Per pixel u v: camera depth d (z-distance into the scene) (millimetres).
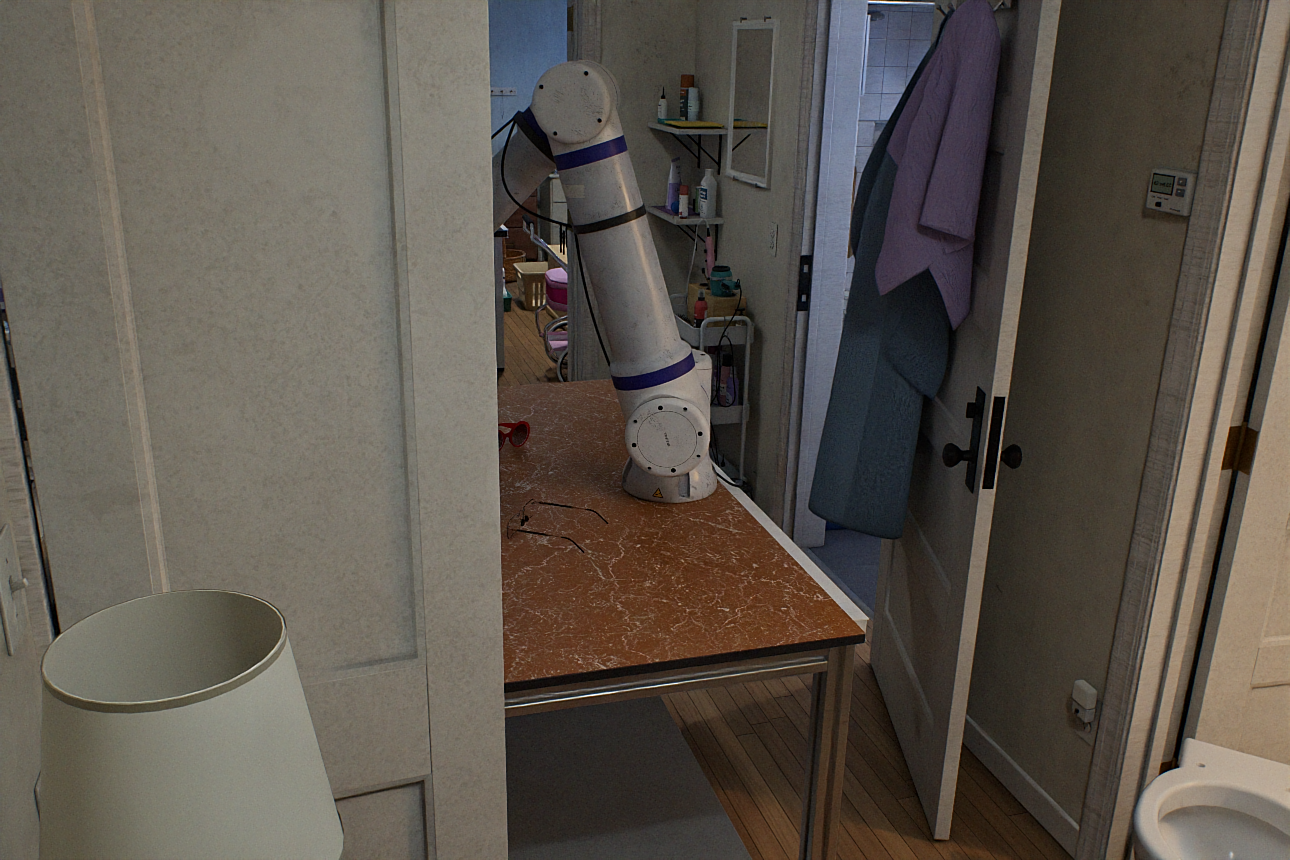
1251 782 2163
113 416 1163
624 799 2371
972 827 2668
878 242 2611
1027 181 2110
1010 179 2158
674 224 4782
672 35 4523
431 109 1178
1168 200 2114
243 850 920
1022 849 2598
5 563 1102
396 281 1228
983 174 2259
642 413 2041
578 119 1887
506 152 2097
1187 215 2083
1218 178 2016
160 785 880
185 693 1090
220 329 1184
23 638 1164
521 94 8941
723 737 2995
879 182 2594
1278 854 2144
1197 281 2082
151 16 1071
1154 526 2239
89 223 1099
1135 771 2416
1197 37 2050
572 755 2513
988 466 2297
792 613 1843
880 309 2662
